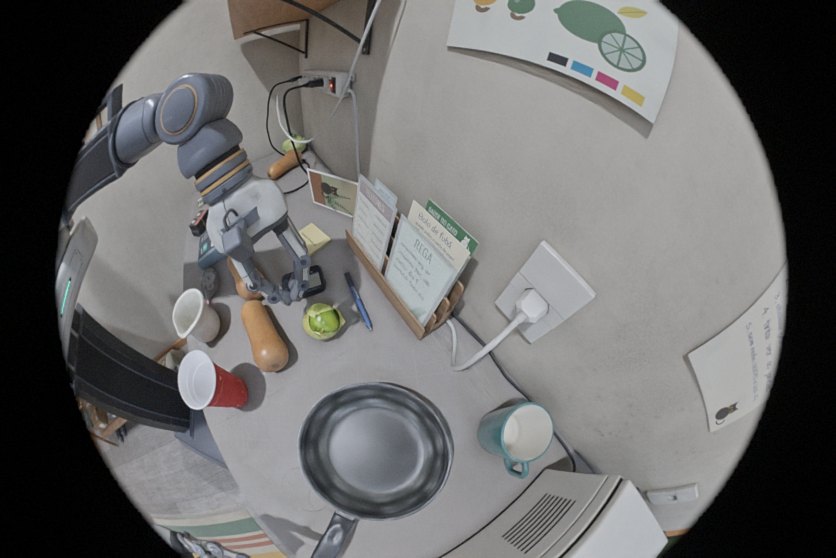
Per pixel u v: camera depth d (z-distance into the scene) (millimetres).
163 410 335
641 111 69
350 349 341
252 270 212
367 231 381
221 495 441
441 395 321
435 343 368
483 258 289
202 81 60
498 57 130
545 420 239
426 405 275
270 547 338
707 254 68
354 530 176
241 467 190
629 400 165
